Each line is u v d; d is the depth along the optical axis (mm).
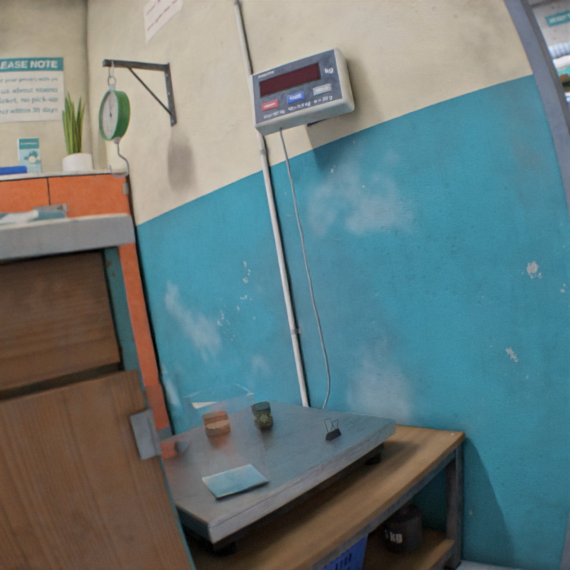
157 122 1698
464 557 919
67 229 397
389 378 1055
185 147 1569
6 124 1933
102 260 449
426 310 957
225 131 1387
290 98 993
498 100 755
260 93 1034
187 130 1546
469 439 904
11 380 366
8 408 358
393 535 903
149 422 447
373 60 951
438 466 832
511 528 819
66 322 410
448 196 879
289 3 1103
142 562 419
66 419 395
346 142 1051
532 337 778
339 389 1183
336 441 802
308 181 1161
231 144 1374
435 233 915
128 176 1947
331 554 614
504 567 824
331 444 792
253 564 573
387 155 973
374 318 1067
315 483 704
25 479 356
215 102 1405
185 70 1512
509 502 827
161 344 1918
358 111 1010
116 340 451
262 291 1361
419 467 789
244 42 1242
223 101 1374
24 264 387
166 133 1656
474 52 767
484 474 878
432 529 994
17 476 351
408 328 998
